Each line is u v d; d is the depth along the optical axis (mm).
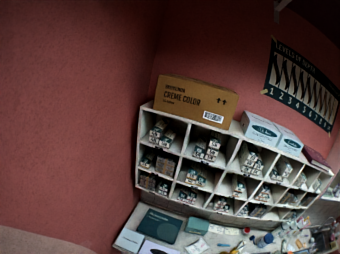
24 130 148
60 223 266
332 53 210
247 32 418
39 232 166
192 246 747
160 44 561
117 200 686
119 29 303
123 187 728
